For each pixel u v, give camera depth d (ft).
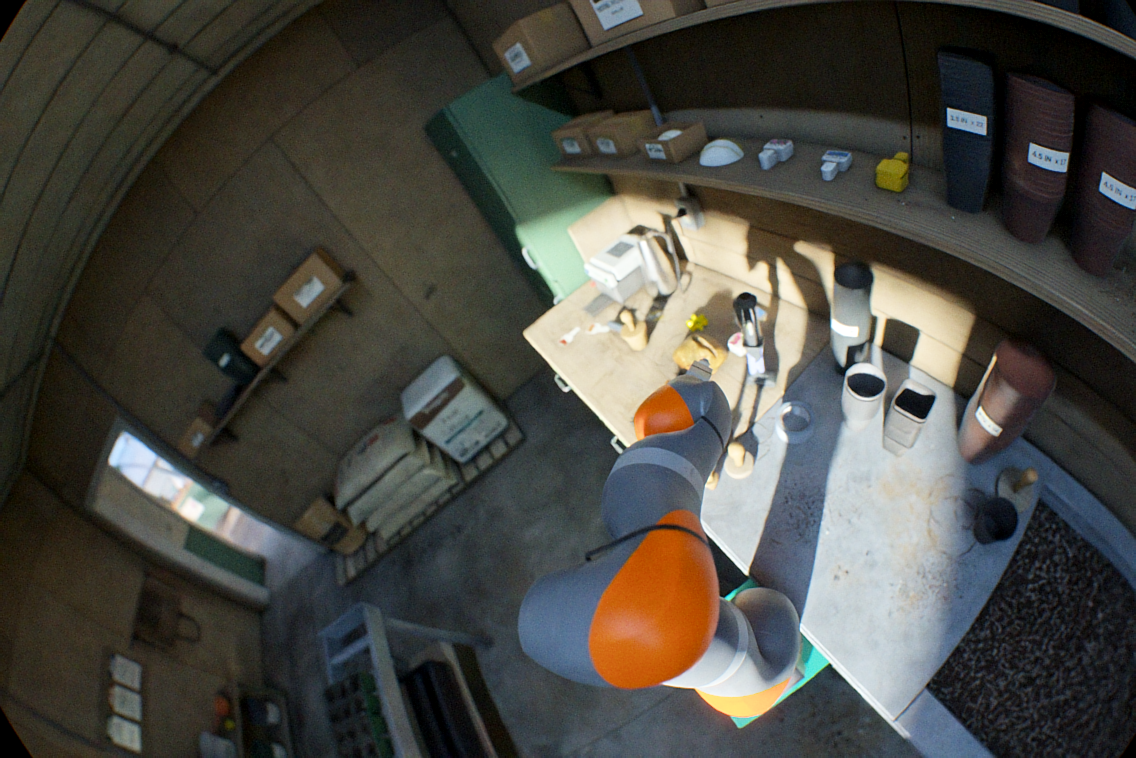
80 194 1.951
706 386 1.979
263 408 6.575
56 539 2.729
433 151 6.097
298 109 4.466
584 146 4.213
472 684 5.225
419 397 7.249
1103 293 0.567
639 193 5.095
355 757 2.418
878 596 1.906
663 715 3.887
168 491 19.583
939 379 2.528
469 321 8.217
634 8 1.846
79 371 3.442
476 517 7.698
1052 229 0.878
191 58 2.268
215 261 4.853
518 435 8.288
